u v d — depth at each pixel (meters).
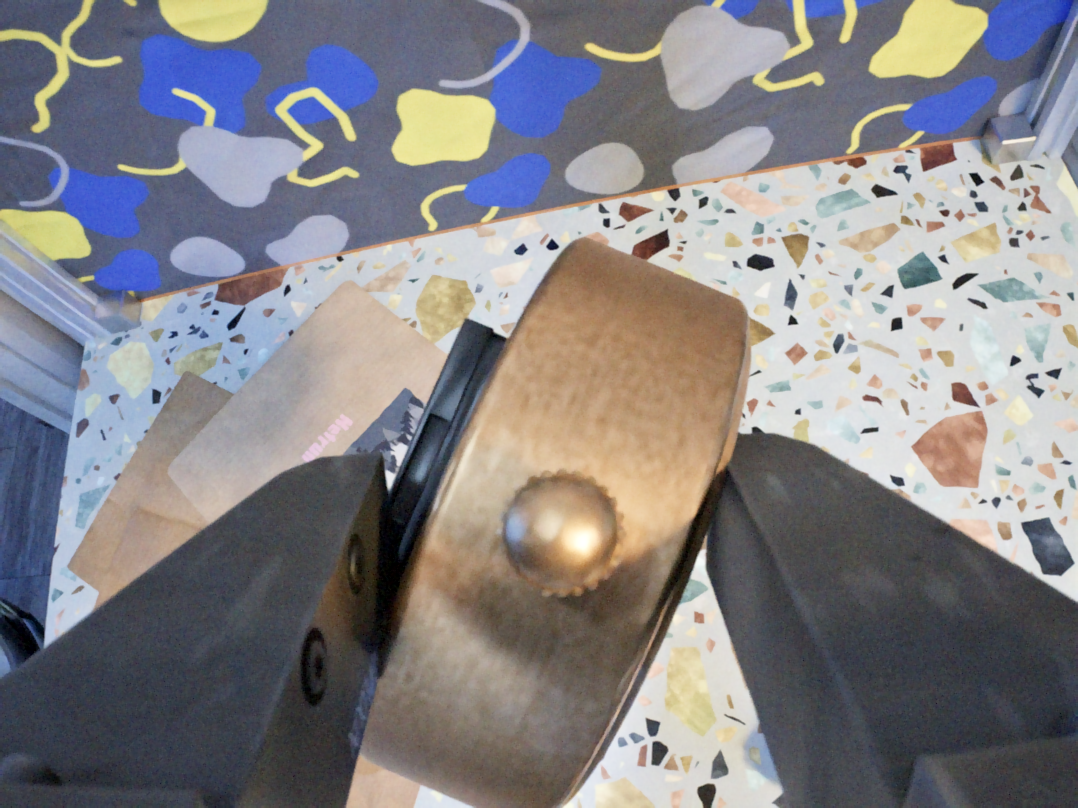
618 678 0.099
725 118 0.526
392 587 0.119
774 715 0.087
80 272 0.604
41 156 0.480
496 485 0.101
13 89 0.424
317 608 0.081
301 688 0.074
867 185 0.562
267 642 0.076
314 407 0.575
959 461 0.471
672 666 0.458
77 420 0.620
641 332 0.114
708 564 0.124
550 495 0.081
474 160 0.543
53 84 0.427
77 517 0.582
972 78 0.500
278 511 0.102
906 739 0.059
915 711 0.062
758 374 0.521
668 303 0.121
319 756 0.077
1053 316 0.495
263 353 0.607
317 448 0.560
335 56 0.444
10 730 0.064
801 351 0.521
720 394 0.109
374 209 0.581
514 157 0.545
